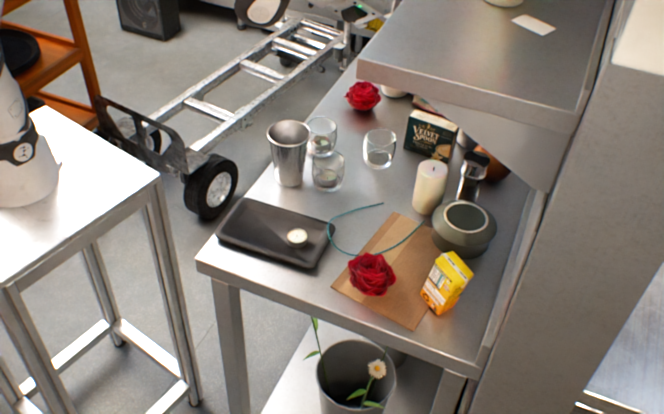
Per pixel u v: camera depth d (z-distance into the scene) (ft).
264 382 6.537
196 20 12.150
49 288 7.344
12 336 3.923
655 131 1.879
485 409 3.147
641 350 3.446
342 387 5.848
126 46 11.368
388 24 2.635
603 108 1.902
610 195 2.081
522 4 2.806
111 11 12.316
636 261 2.203
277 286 3.697
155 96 10.249
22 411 5.745
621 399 3.226
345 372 5.708
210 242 3.936
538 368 2.781
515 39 2.573
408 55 2.456
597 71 2.274
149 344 6.301
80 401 6.323
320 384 5.462
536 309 2.556
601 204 2.117
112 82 10.510
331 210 4.176
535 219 2.810
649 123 1.872
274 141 4.249
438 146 4.494
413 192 4.328
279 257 3.801
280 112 10.025
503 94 2.278
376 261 3.611
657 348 3.458
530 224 3.196
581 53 2.506
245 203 4.148
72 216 3.950
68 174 4.236
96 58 11.043
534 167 2.631
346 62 10.042
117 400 6.343
